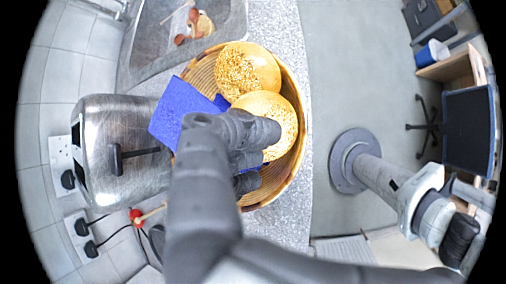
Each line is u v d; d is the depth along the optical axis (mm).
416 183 277
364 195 995
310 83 1045
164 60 269
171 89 148
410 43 725
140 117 161
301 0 981
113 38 287
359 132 940
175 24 455
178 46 454
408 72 795
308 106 213
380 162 599
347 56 950
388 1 732
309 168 219
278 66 134
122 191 128
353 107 979
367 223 994
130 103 147
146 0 304
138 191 155
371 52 887
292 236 233
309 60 1029
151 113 181
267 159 145
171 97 149
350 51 938
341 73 978
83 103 85
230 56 121
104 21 222
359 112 969
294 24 205
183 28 445
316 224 1109
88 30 172
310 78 1041
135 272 314
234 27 226
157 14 375
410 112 830
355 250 764
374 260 606
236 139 53
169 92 148
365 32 877
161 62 271
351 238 898
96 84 262
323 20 961
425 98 756
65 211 125
